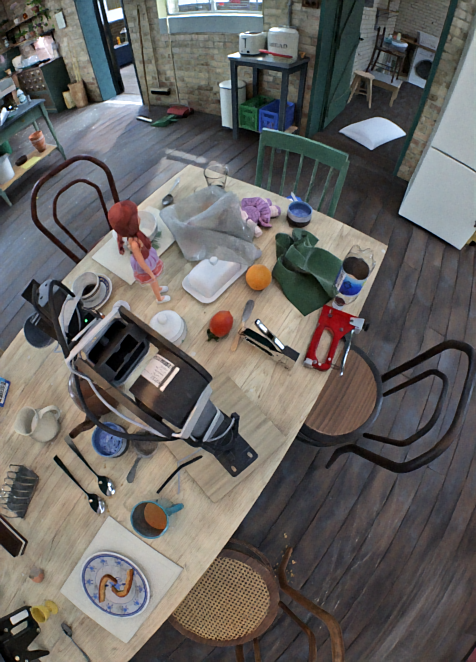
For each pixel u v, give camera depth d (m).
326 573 1.041
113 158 2.456
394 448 1.293
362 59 2.923
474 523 1.052
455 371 1.451
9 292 1.782
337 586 1.004
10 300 1.749
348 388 0.989
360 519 1.150
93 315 0.486
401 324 1.596
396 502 1.170
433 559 1.002
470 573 0.917
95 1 1.973
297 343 0.742
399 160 2.101
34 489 0.575
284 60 1.594
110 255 0.884
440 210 1.691
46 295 0.426
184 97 2.735
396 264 1.792
